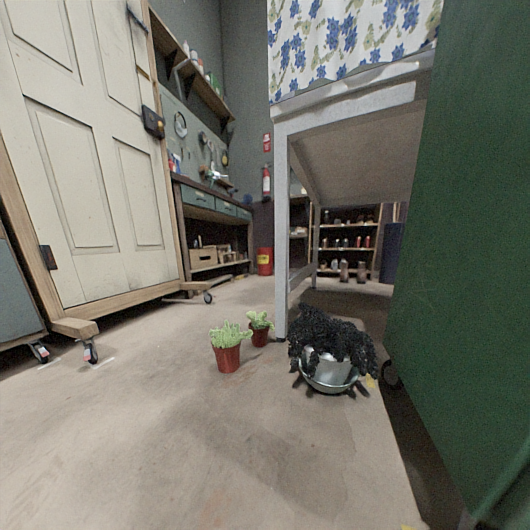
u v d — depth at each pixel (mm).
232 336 636
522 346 137
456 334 220
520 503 130
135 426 438
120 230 989
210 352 765
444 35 267
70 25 658
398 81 397
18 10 529
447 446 215
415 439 369
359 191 1288
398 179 1032
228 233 2962
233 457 367
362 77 417
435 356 261
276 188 613
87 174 806
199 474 337
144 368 675
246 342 832
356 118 465
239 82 2304
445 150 262
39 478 322
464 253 214
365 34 375
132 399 525
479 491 162
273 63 484
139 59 944
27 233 638
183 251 1540
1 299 587
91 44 734
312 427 421
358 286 1905
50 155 673
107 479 326
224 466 351
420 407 287
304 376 542
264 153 2500
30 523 260
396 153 741
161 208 1236
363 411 450
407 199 1267
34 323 680
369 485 303
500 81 166
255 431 420
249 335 605
